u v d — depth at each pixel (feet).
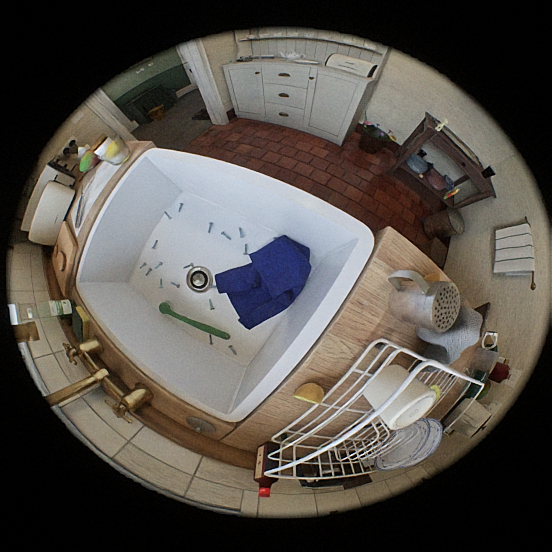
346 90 1.653
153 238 1.558
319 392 0.626
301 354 0.765
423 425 0.415
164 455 0.310
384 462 0.300
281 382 0.775
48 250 0.733
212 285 1.503
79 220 0.738
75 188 0.809
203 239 1.554
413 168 3.082
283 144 3.934
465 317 0.465
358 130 3.815
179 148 3.944
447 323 0.436
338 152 3.900
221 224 1.561
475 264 2.096
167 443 0.454
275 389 0.765
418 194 3.849
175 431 0.592
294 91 2.198
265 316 1.425
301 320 0.893
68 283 0.725
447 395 0.692
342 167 3.870
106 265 1.101
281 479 0.414
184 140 3.966
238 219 1.562
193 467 0.320
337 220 0.794
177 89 3.468
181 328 1.498
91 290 0.897
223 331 1.494
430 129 1.412
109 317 0.867
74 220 0.779
